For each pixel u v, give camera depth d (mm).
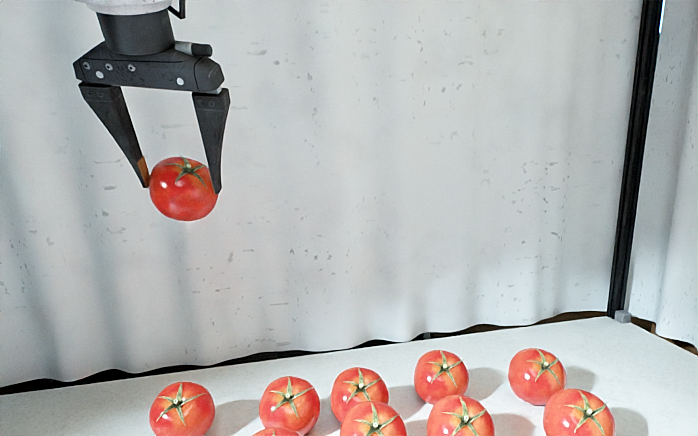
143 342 681
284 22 605
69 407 604
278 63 618
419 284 755
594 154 769
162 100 597
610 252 816
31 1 552
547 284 804
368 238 718
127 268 646
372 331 766
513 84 694
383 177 688
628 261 780
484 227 763
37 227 608
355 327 739
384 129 668
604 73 732
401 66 642
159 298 674
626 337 738
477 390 603
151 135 611
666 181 732
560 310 846
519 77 692
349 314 726
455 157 705
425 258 749
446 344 740
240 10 594
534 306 797
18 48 558
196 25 584
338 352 728
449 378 543
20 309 652
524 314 796
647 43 678
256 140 644
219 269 676
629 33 716
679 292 704
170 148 614
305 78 625
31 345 669
